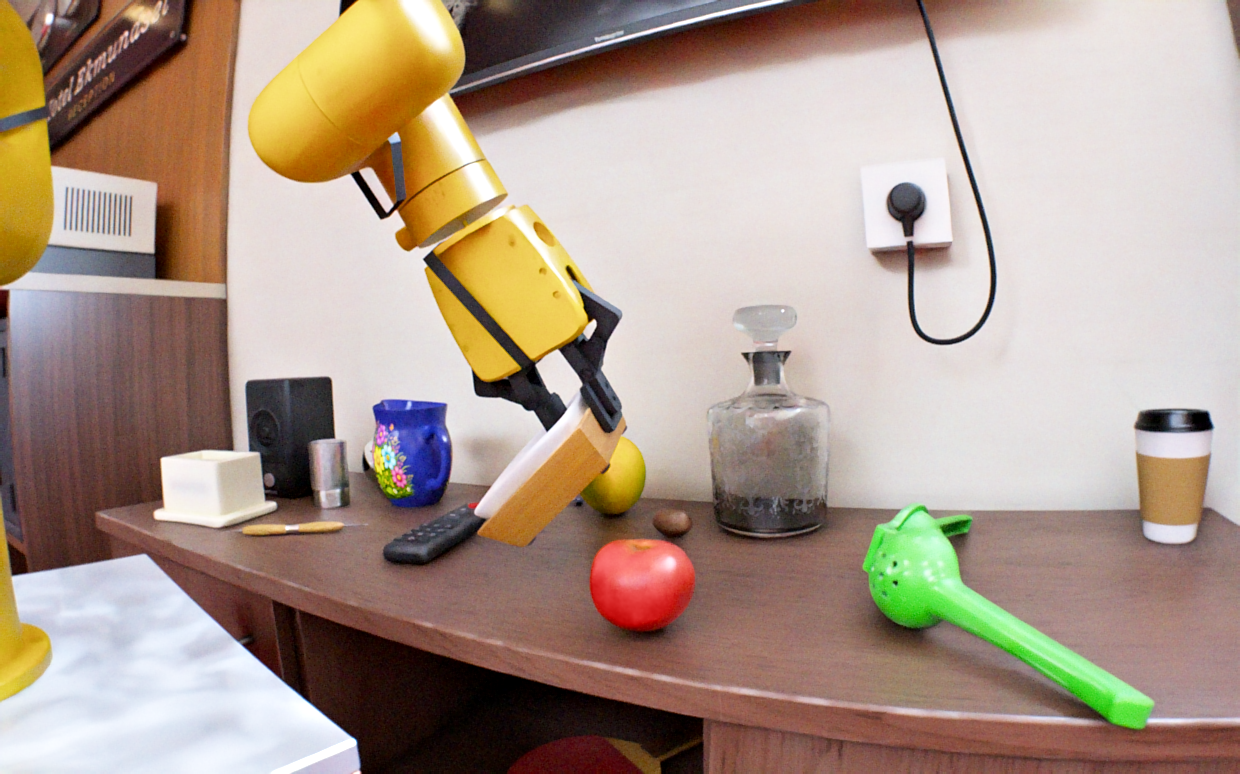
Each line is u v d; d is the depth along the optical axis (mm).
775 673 316
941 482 618
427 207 415
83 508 915
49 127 1727
